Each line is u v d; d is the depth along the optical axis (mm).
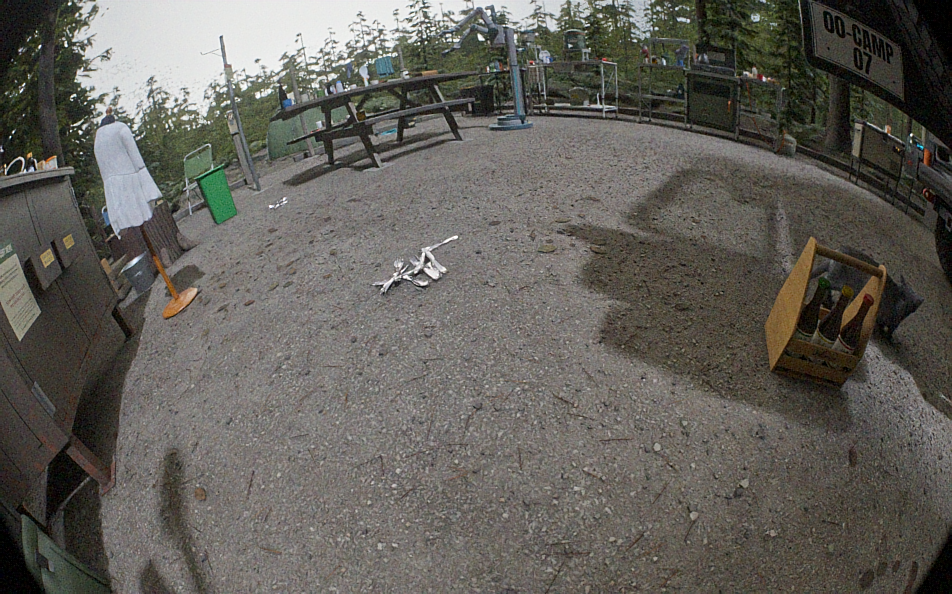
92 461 347
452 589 340
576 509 422
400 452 544
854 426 334
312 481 496
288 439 574
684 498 390
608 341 701
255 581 317
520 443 536
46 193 343
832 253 382
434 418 600
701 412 508
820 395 434
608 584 313
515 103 3351
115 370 797
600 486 445
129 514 337
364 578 353
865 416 332
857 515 194
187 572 285
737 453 419
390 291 979
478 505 451
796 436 393
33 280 268
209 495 444
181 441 551
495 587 339
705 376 571
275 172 4260
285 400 663
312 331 865
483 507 448
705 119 2904
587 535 384
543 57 4013
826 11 181
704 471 416
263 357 794
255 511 433
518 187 1627
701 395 538
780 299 555
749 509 331
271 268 1270
